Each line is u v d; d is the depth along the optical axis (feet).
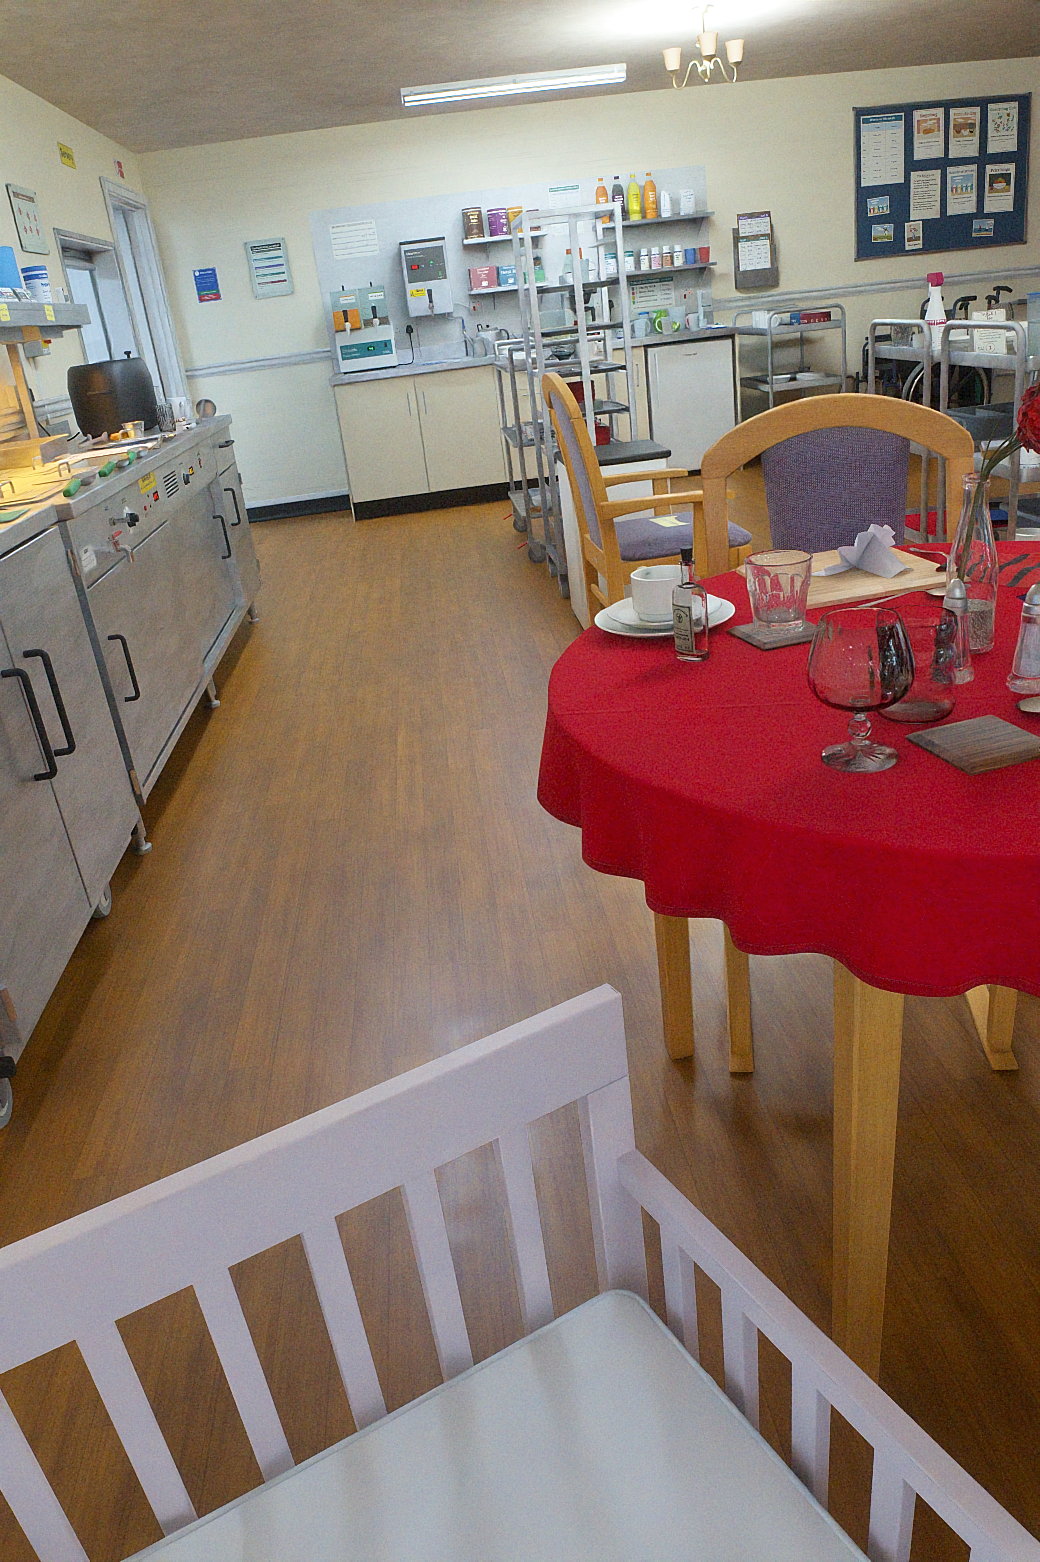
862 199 23.086
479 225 22.133
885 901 2.809
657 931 5.614
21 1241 2.350
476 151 22.059
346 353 22.344
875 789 3.084
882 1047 3.243
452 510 22.850
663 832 3.267
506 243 22.814
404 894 7.937
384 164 21.991
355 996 6.808
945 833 2.801
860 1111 3.333
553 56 17.741
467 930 7.377
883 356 13.454
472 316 23.337
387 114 21.021
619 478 11.643
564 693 4.129
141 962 7.480
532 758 9.998
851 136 22.595
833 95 22.243
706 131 22.309
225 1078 6.195
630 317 23.657
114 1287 2.435
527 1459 2.694
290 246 22.437
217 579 13.472
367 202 22.247
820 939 3.032
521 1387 2.900
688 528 10.801
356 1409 2.957
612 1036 2.984
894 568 4.951
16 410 13.077
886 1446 2.305
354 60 16.298
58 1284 2.361
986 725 3.337
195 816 9.686
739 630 4.527
